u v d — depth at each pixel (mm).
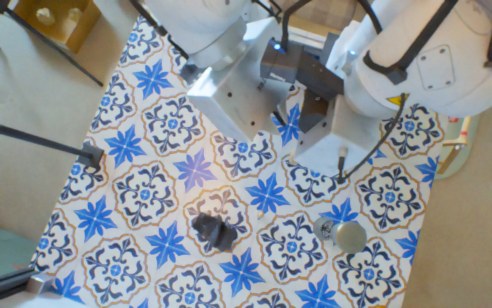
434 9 207
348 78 284
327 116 309
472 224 1524
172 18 260
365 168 744
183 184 745
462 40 203
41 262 721
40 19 1676
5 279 641
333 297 699
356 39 595
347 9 1714
